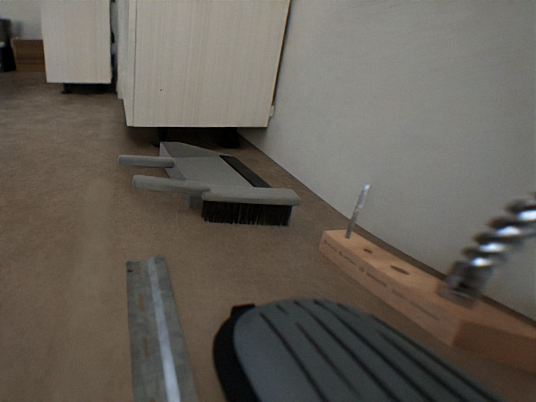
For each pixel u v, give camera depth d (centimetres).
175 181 48.8
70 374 26.9
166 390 25.7
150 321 32.0
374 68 47.4
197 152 76.9
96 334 30.7
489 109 38.8
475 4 41.1
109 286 36.9
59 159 75.8
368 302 35.8
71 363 27.8
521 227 30.8
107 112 126.8
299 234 46.8
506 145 38.0
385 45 46.5
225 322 29.5
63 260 41.2
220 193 47.5
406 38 44.7
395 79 44.8
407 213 43.6
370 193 47.5
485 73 39.3
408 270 36.8
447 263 41.7
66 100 151.3
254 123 77.3
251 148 84.9
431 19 43.3
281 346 24.0
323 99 57.3
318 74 58.7
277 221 49.9
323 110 57.3
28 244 44.3
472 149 39.3
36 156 77.7
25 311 33.2
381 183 45.9
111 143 88.1
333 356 23.4
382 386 22.6
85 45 156.1
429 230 42.2
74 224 49.1
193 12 67.3
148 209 53.6
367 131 47.8
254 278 38.1
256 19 67.8
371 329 25.9
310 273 38.9
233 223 49.8
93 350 29.0
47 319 32.3
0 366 27.7
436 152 41.1
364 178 48.3
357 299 35.9
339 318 26.0
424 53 42.9
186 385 25.2
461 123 39.8
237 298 35.1
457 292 33.7
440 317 33.6
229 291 36.1
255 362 24.0
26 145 85.8
